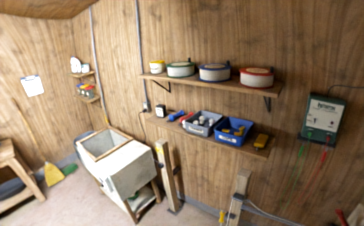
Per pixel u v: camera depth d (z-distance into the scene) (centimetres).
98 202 192.8
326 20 66.0
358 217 72.5
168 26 123.8
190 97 136.7
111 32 167.0
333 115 73.2
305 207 108.1
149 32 136.6
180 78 106.7
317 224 106.3
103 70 201.9
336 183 88.7
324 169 91.4
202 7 103.1
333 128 75.0
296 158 102.3
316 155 92.7
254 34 92.1
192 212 185.2
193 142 153.0
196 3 104.2
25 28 178.9
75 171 245.0
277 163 112.3
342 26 63.2
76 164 251.9
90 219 167.0
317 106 77.6
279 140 106.1
